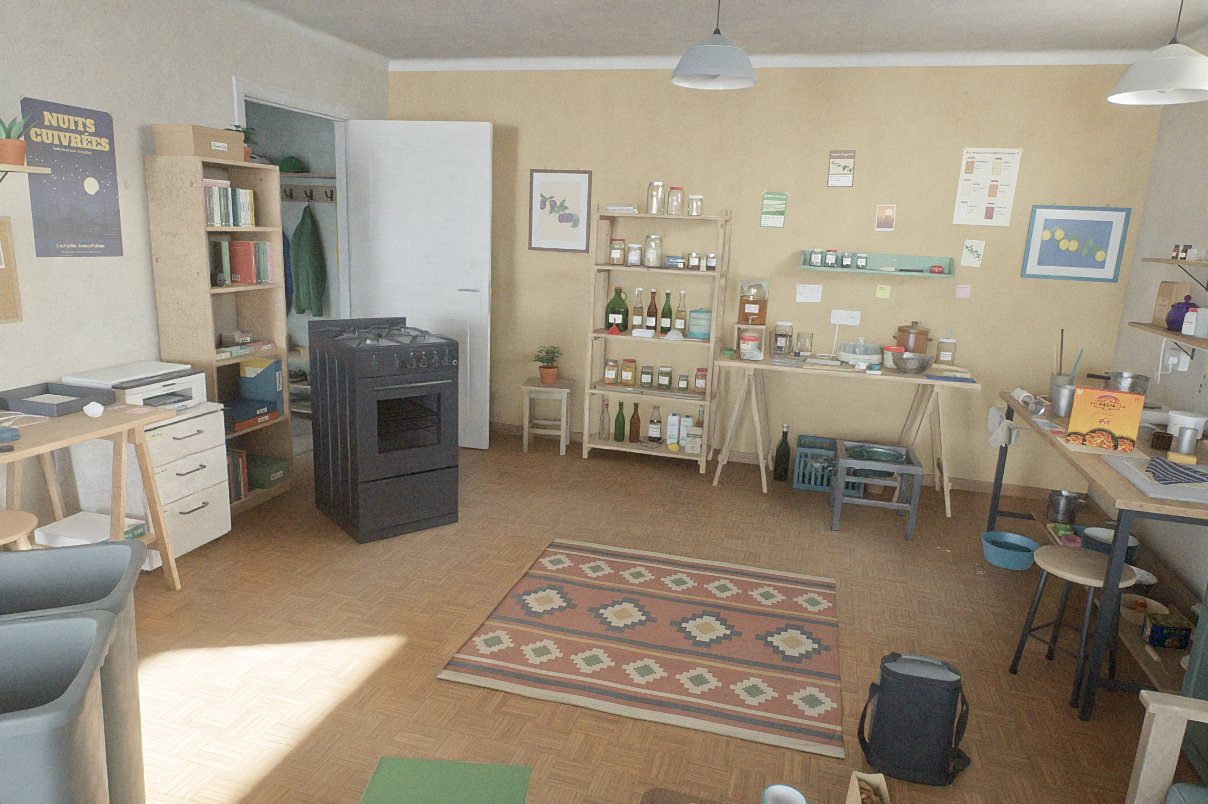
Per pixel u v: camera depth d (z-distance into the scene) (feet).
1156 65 8.728
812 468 15.185
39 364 10.192
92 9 10.382
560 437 17.820
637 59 15.610
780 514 13.767
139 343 11.657
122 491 9.107
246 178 12.849
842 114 14.821
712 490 14.869
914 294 15.119
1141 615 9.027
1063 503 12.244
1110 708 8.424
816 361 14.844
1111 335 14.319
